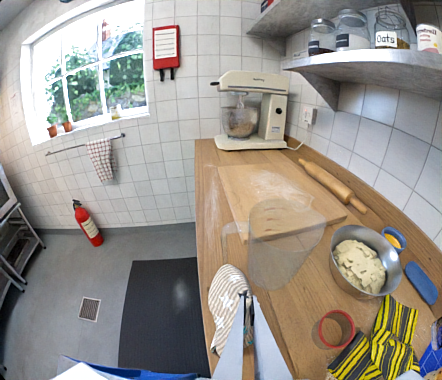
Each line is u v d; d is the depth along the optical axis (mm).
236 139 942
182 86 950
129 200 1317
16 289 542
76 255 1165
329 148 686
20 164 813
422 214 265
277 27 642
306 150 846
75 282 924
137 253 1316
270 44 807
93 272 1061
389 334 128
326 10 350
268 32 734
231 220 449
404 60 118
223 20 741
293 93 893
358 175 534
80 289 887
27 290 620
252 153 904
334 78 482
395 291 207
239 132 894
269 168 681
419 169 272
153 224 1505
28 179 919
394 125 337
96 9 515
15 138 677
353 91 471
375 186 455
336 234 293
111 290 964
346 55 240
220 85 756
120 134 1021
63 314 642
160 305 935
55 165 970
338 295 244
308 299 249
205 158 837
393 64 149
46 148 869
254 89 787
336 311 189
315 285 273
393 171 372
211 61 894
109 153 1008
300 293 263
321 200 483
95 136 973
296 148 902
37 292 670
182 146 1174
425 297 149
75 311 711
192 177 1323
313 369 135
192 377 437
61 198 1137
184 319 867
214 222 441
